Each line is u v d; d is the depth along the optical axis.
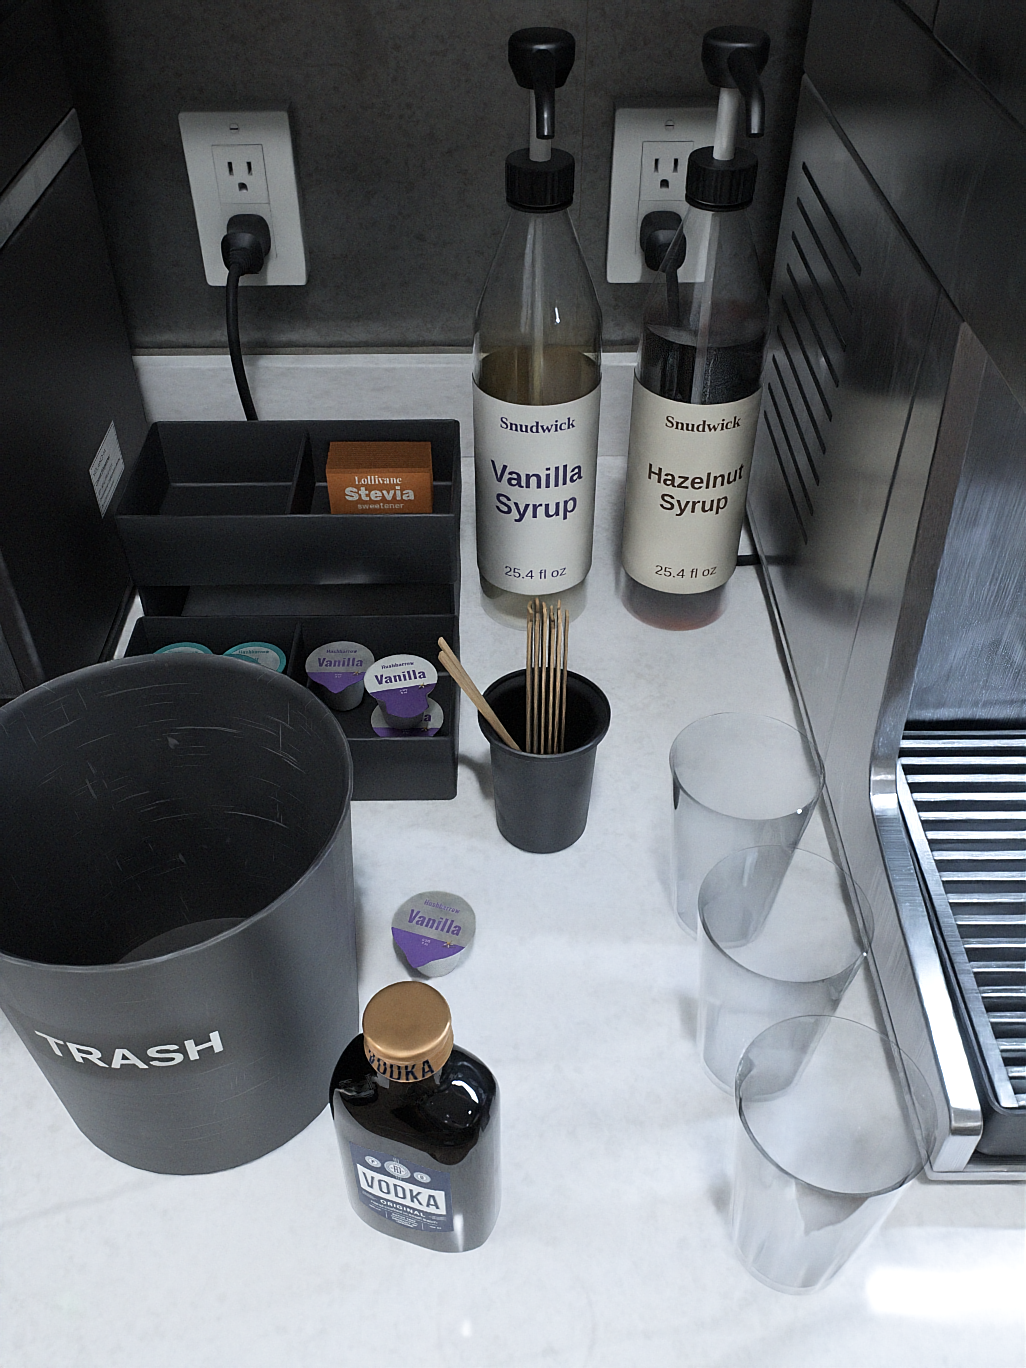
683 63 0.794
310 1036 0.496
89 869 0.564
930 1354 0.470
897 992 0.542
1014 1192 0.517
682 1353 0.471
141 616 0.814
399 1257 0.499
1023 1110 0.481
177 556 0.706
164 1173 0.522
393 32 0.781
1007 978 0.565
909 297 0.521
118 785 0.551
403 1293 0.488
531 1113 0.546
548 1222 0.509
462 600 0.824
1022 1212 0.511
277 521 0.690
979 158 0.443
